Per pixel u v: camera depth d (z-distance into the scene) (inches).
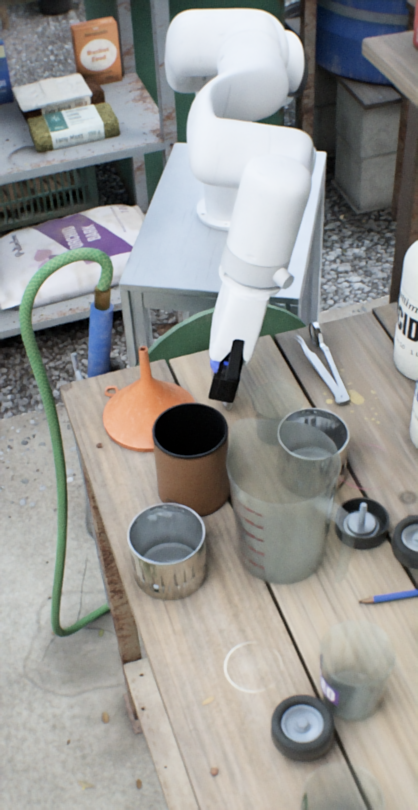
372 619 41.33
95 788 71.33
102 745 73.72
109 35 95.38
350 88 110.64
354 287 110.43
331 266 113.28
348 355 52.70
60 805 70.49
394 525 44.70
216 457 43.21
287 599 42.24
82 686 77.32
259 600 42.25
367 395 50.55
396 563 43.27
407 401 50.13
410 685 39.08
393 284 79.35
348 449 48.04
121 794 70.93
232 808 35.87
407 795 35.89
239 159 42.42
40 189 123.53
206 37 48.87
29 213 123.00
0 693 77.13
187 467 43.01
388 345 53.12
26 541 87.60
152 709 66.26
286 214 40.94
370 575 42.89
